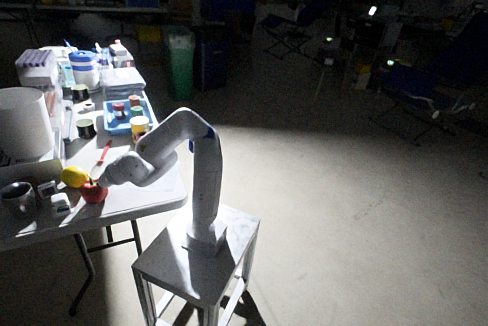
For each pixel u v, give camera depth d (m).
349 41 3.670
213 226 1.024
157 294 1.436
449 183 2.504
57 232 0.833
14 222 0.826
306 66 5.212
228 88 3.913
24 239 0.799
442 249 1.861
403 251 1.817
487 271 1.747
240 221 1.169
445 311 1.504
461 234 1.992
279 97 3.813
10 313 1.297
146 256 0.991
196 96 3.580
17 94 0.957
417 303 1.527
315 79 4.617
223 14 7.123
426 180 2.510
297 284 1.556
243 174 2.335
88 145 1.187
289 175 2.382
